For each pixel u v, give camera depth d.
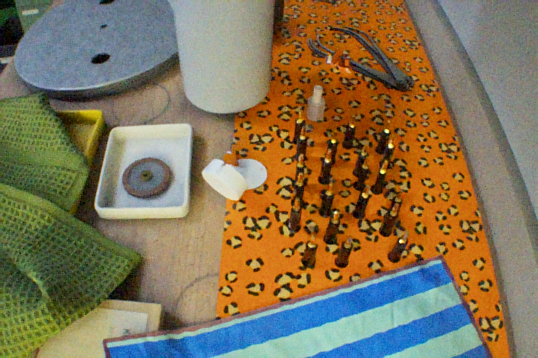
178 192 0.424
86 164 0.409
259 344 0.334
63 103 0.507
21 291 0.297
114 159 0.447
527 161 0.367
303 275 0.375
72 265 0.347
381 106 0.512
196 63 0.433
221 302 0.357
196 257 0.384
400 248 0.366
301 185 0.396
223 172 0.390
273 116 0.495
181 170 0.441
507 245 0.369
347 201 0.424
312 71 0.548
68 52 0.544
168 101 0.509
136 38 0.561
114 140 0.459
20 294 0.294
